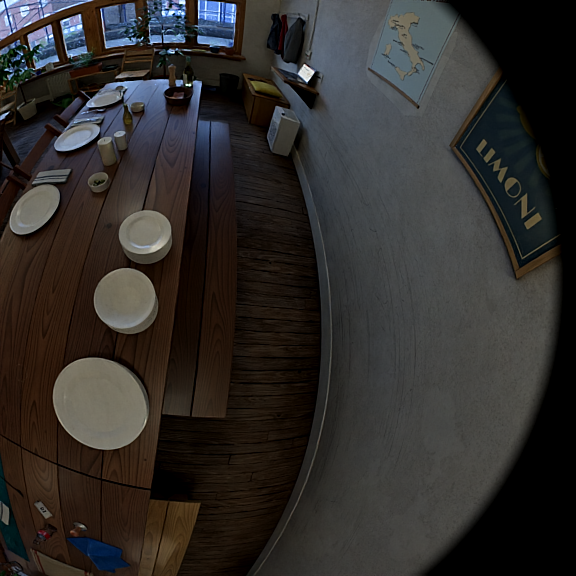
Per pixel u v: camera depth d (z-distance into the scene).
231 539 0.789
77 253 0.828
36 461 0.530
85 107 1.282
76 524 0.399
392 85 0.339
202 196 1.300
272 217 1.792
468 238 0.201
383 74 0.354
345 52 0.549
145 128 1.110
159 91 1.328
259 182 1.936
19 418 0.595
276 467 1.088
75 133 1.119
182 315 1.059
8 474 0.474
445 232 0.343
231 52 2.005
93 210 0.897
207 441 1.211
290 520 0.728
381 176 0.772
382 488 0.263
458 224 0.251
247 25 1.500
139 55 2.316
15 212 0.897
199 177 1.358
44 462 0.534
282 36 1.202
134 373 0.678
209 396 0.925
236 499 0.999
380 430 0.534
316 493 0.714
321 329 1.448
